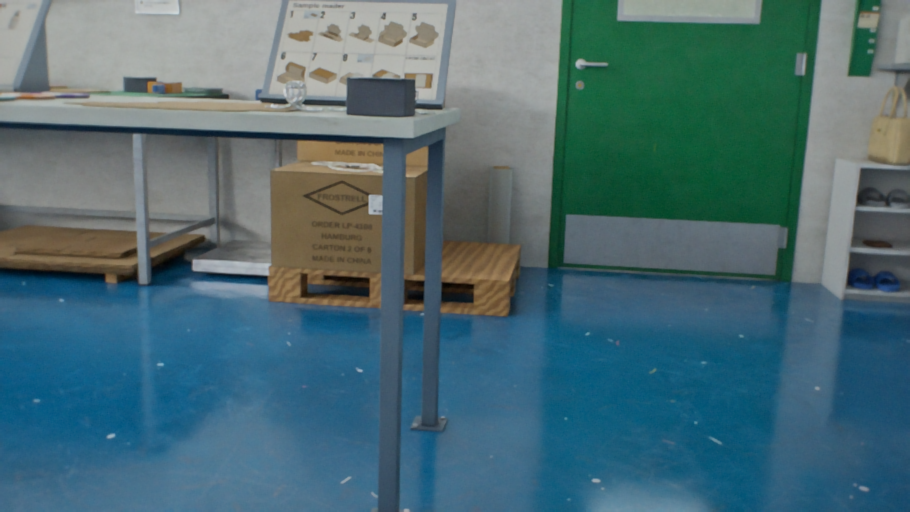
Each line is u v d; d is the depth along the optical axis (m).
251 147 4.609
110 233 4.587
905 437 2.460
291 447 2.266
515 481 2.115
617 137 4.359
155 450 2.222
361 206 3.557
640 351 3.170
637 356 3.111
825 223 4.311
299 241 3.621
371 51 2.235
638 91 4.304
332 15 2.292
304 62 2.239
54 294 3.697
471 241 4.555
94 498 1.966
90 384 2.667
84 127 2.382
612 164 4.388
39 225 4.850
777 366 3.049
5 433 2.295
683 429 2.466
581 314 3.646
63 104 1.824
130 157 4.706
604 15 4.257
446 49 2.217
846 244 3.999
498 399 2.651
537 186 4.457
